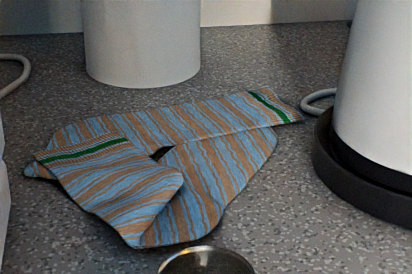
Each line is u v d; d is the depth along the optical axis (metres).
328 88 0.639
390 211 0.443
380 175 0.452
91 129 0.552
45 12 0.755
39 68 0.676
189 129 0.555
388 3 0.421
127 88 0.636
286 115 0.574
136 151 0.518
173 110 0.590
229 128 0.555
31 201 0.468
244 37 0.760
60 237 0.432
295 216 0.455
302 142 0.546
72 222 0.446
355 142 0.464
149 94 0.624
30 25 0.758
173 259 0.365
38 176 0.492
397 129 0.434
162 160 0.514
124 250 0.421
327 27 0.792
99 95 0.621
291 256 0.417
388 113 0.436
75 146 0.523
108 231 0.438
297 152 0.531
